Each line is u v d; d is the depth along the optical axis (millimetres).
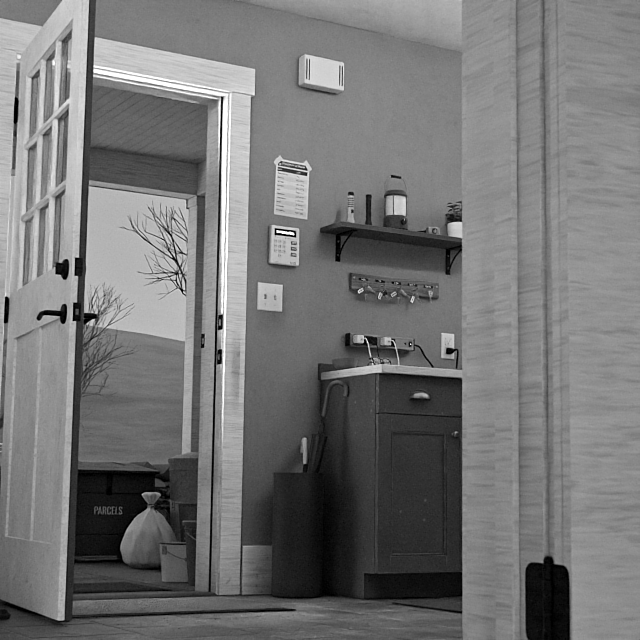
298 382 5362
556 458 1406
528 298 1473
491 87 1566
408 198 5752
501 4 1542
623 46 1470
